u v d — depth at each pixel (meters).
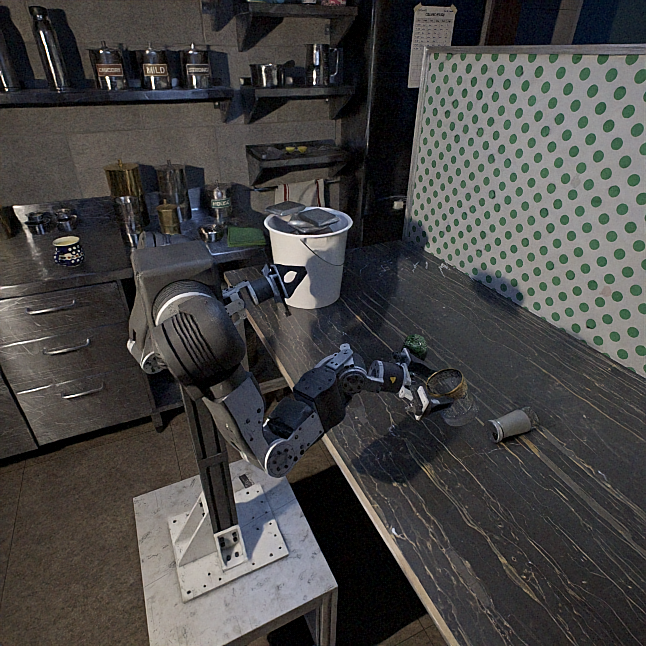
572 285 1.250
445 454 0.907
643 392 1.076
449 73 1.494
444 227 1.693
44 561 1.512
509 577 0.697
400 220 2.306
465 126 1.481
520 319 1.365
